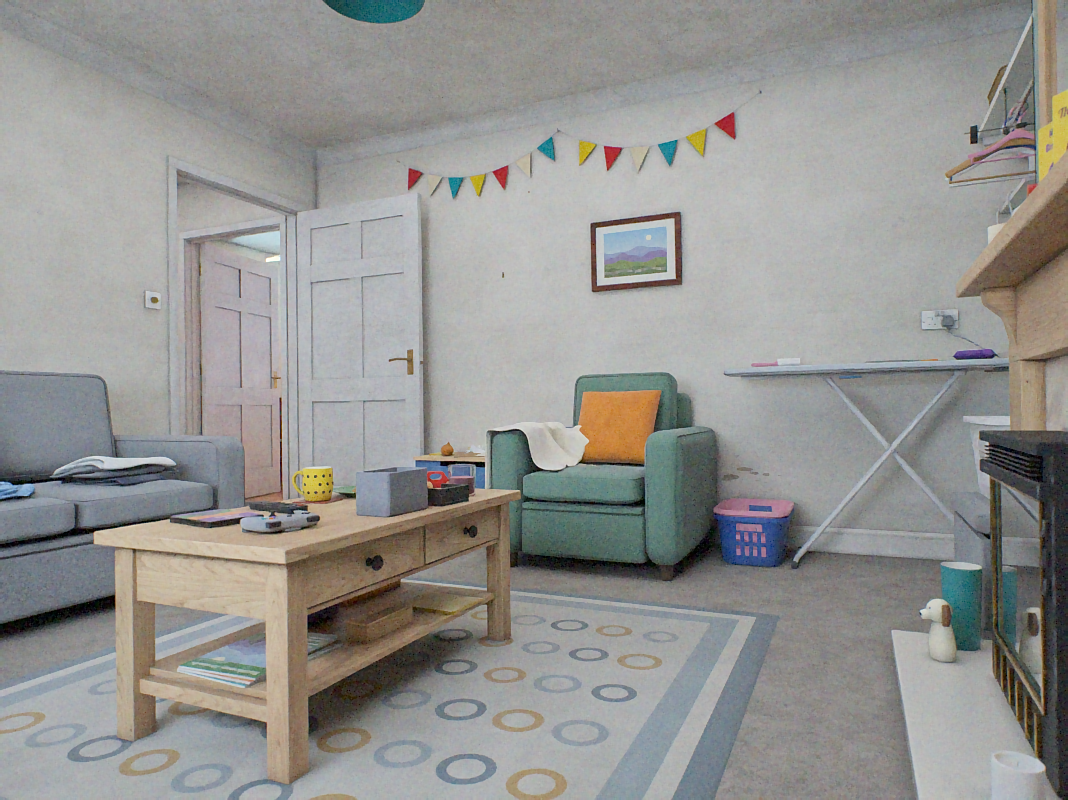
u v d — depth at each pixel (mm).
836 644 2087
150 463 2681
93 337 3345
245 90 3786
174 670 1518
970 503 2269
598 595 2669
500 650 2047
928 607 1837
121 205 3483
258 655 1562
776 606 2493
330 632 1768
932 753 1336
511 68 3579
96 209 3367
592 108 3917
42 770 1386
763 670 1888
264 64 3507
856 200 3366
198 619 2393
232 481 2930
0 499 2193
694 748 1443
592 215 3926
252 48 3352
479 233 4226
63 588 2320
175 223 3745
